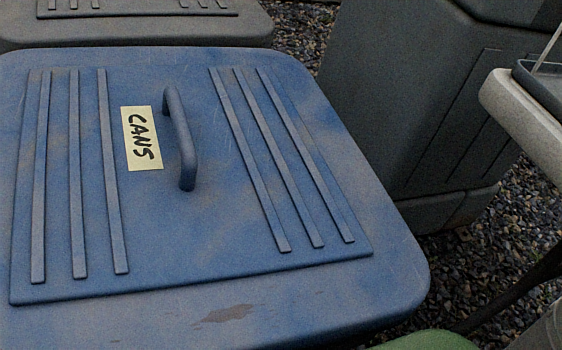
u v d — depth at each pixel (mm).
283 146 527
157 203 426
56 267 352
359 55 1101
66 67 548
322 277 417
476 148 1076
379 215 493
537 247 1441
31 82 512
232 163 488
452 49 818
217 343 348
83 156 447
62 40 611
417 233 1314
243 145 508
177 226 412
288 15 2295
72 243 369
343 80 1181
